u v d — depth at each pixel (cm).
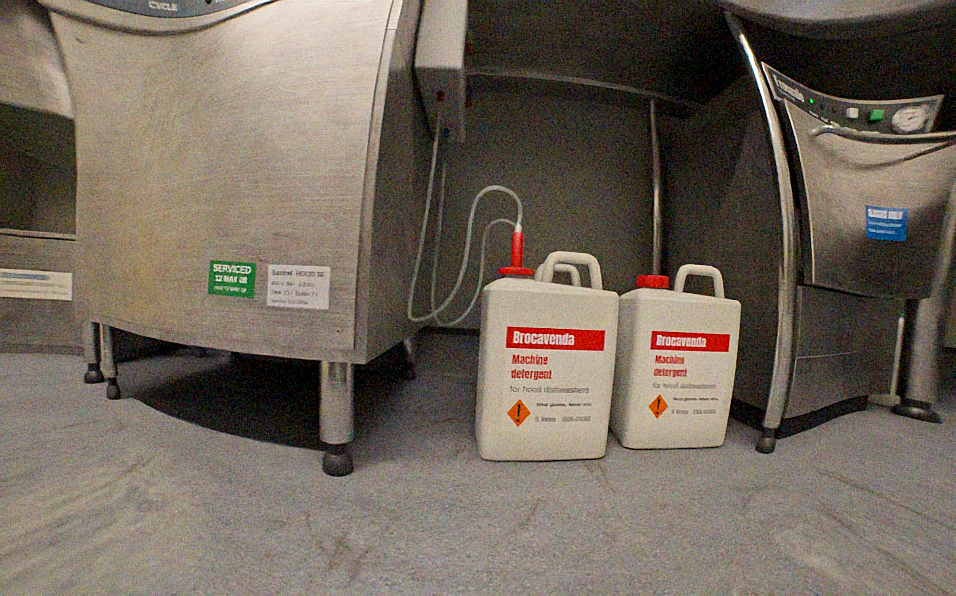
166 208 38.6
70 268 58.4
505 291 50.6
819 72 55.2
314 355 39.8
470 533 33.8
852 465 33.3
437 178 99.1
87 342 45.7
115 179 38.0
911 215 46.7
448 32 50.5
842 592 17.8
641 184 107.5
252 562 22.6
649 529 33.5
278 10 38.0
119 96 37.6
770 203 57.8
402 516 35.9
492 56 89.2
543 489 43.6
